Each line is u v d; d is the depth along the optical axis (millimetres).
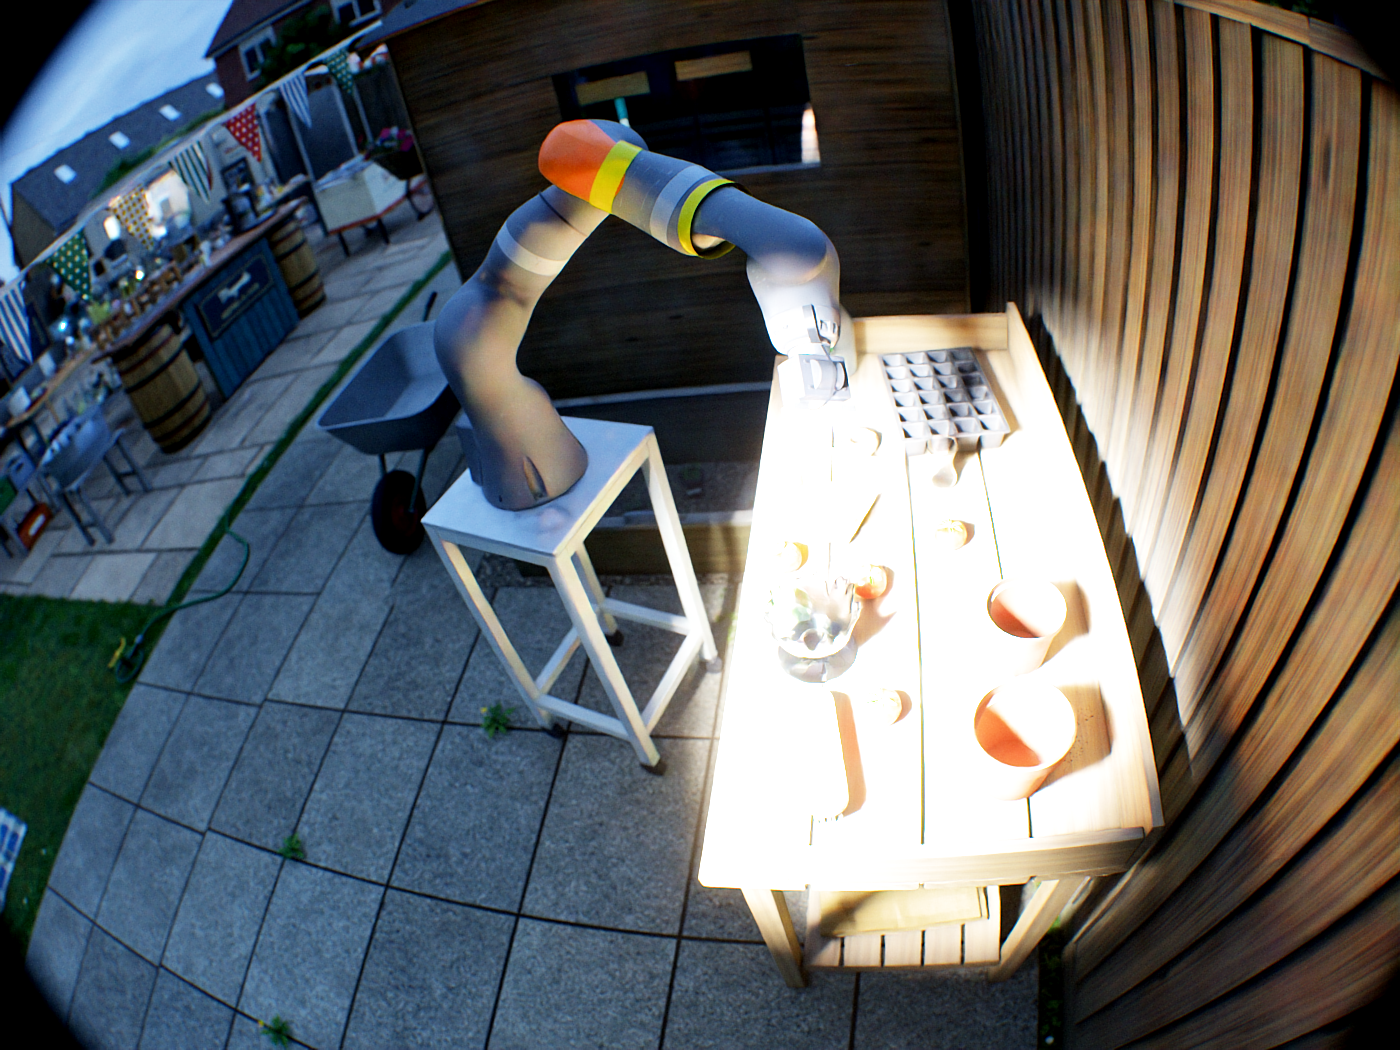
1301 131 423
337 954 1673
